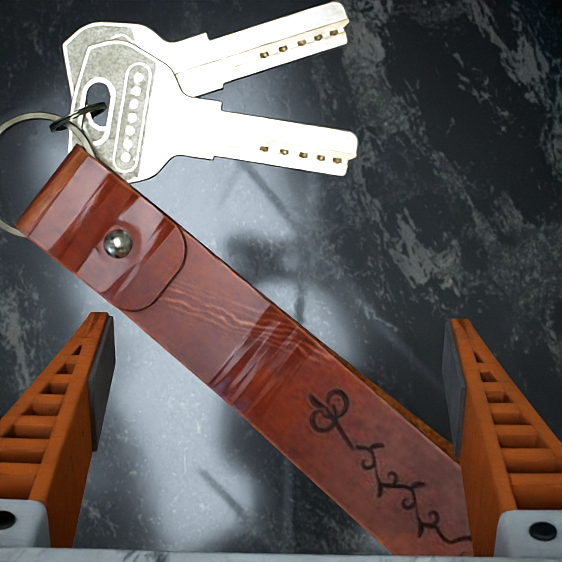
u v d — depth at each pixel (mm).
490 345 507
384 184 513
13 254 518
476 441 233
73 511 233
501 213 510
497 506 208
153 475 510
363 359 509
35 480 212
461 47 515
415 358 508
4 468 216
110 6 523
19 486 216
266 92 517
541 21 514
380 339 509
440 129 513
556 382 505
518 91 513
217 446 510
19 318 517
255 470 509
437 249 510
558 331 506
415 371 508
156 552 184
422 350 508
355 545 505
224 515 508
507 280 508
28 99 522
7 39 524
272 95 517
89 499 511
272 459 509
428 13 516
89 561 182
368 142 514
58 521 218
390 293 510
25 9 524
